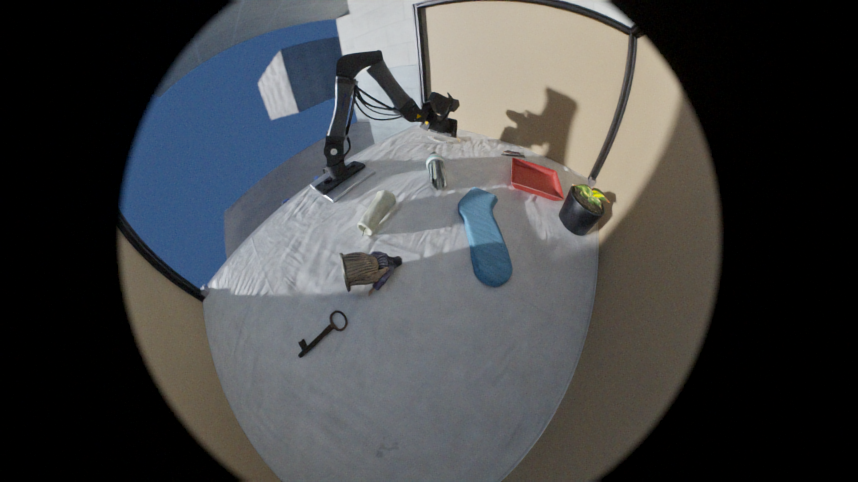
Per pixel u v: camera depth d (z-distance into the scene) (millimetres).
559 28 196
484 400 201
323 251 405
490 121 694
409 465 130
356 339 280
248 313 300
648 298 108
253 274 372
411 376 238
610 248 279
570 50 243
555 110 466
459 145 694
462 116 761
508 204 458
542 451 95
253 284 352
